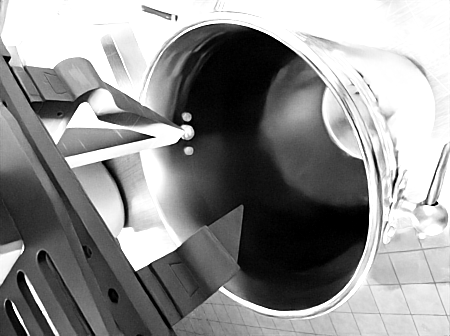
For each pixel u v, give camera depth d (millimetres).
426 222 193
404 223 435
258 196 377
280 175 403
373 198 169
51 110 130
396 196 203
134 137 183
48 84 130
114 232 980
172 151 335
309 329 1928
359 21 400
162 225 879
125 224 1037
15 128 90
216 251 117
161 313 99
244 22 192
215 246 118
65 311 87
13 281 98
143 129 176
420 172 403
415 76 321
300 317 232
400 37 374
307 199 386
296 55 351
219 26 225
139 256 1036
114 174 986
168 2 616
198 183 353
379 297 1543
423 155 395
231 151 379
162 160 329
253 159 394
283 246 328
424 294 1383
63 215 84
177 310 102
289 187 396
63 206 85
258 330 2272
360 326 1667
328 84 168
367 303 1599
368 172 167
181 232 324
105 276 99
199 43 259
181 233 324
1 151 93
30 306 96
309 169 422
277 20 475
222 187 365
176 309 102
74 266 82
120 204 970
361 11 394
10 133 90
